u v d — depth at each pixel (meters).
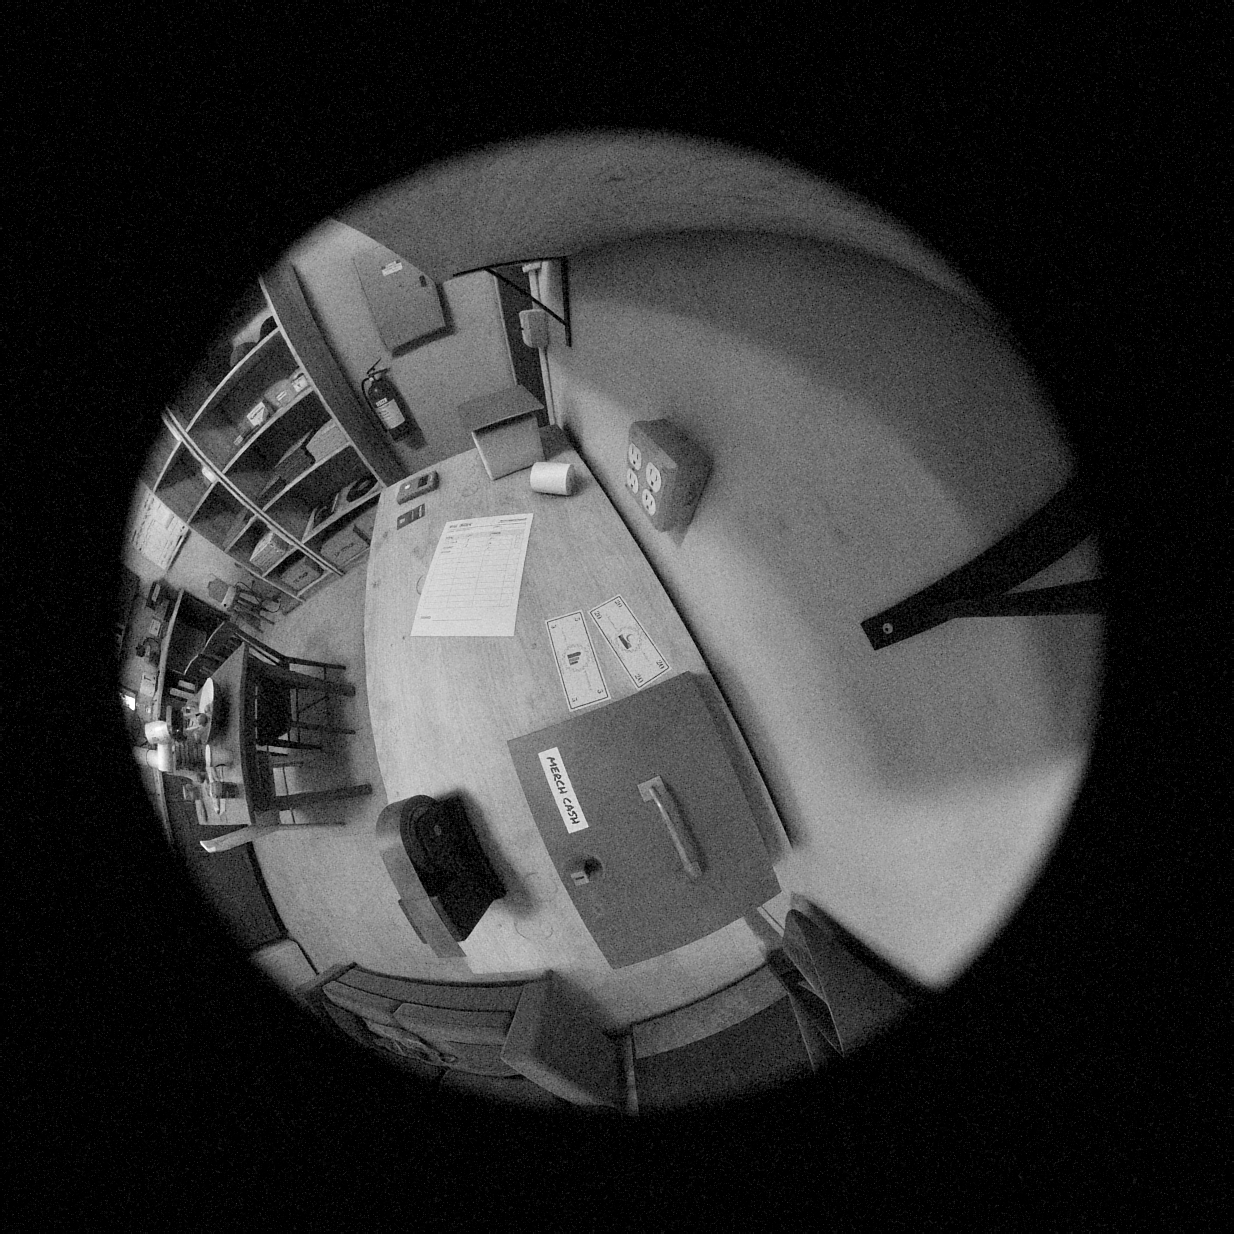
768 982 0.452
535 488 0.494
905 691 0.118
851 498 0.121
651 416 0.285
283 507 0.829
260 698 0.631
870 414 0.082
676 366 0.198
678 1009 0.473
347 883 0.647
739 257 0.068
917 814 0.101
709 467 0.235
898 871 0.105
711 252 0.077
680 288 0.125
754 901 0.190
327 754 0.930
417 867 0.177
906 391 0.055
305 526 1.040
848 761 0.181
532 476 0.472
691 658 0.397
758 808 0.307
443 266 0.103
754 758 0.371
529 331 0.417
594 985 0.583
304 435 0.683
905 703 0.119
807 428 0.125
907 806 0.112
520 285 0.644
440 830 0.235
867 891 0.139
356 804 0.877
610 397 0.352
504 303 0.707
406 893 0.154
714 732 0.276
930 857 0.075
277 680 0.633
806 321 0.075
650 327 0.189
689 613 0.428
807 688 0.222
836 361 0.079
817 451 0.128
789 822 0.305
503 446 0.481
